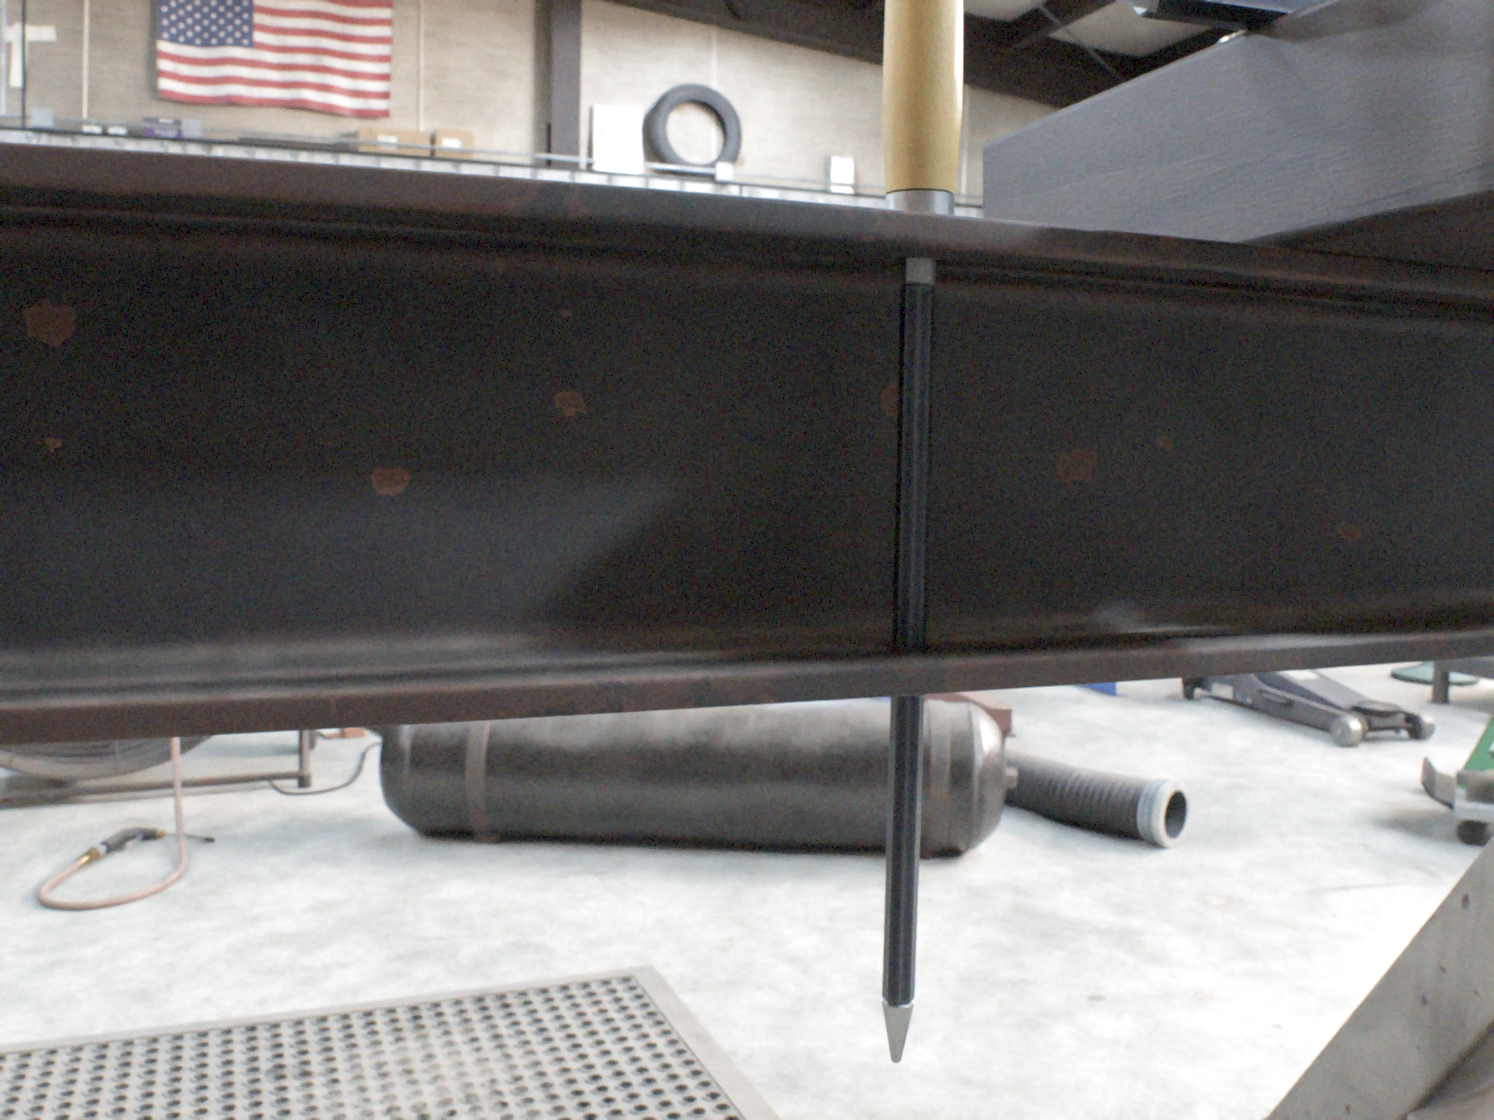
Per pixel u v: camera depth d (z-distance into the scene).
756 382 0.491
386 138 7.449
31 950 1.978
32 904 2.175
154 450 0.419
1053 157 0.635
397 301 0.443
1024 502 0.537
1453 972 1.056
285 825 2.676
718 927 2.159
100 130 6.937
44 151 0.337
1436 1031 1.071
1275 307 0.570
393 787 2.519
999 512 0.533
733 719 2.517
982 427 0.527
